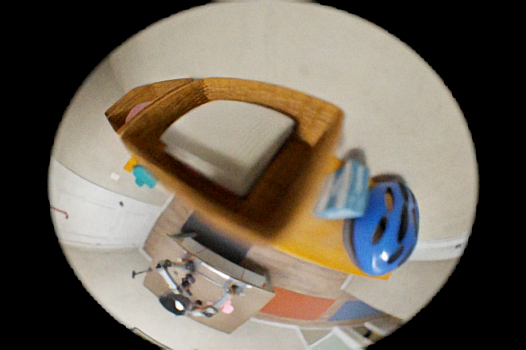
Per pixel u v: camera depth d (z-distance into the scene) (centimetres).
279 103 21.2
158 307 50.0
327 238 21.3
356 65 7.9
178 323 40.3
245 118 18.0
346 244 19.3
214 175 17.4
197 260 92.4
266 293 84.6
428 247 39.1
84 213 37.3
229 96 24.1
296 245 20.7
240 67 16.7
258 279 130.4
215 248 163.8
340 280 144.1
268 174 25.2
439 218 13.4
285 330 83.8
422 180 14.8
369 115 14.6
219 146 15.5
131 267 84.6
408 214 11.8
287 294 136.5
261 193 23.7
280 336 64.6
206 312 45.1
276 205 22.8
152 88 27.1
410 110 7.9
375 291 72.4
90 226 44.3
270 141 16.2
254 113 18.4
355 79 10.4
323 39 5.9
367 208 17.9
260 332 72.2
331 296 130.4
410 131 10.8
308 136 25.4
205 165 16.6
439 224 13.9
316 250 20.4
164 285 75.3
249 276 131.7
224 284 84.7
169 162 25.5
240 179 14.8
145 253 142.6
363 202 14.0
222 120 17.9
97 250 46.7
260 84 18.3
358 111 15.4
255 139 16.1
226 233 174.1
